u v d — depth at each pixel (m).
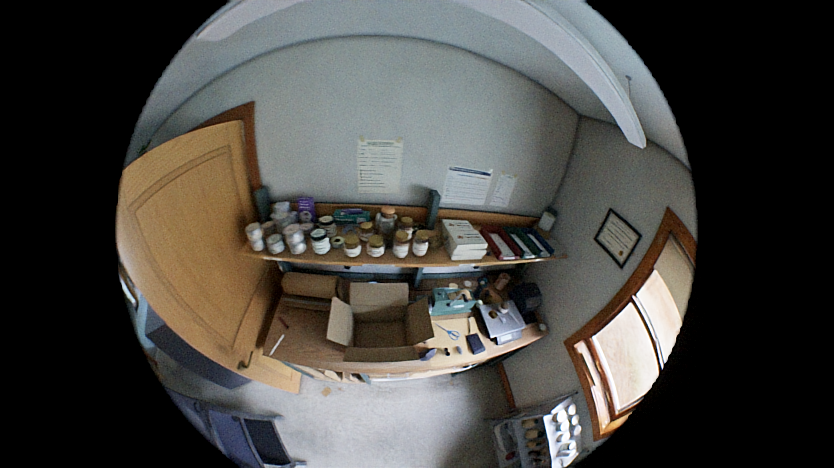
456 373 1.256
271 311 0.945
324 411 0.877
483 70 0.560
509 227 0.986
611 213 0.545
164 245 0.182
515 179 0.919
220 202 0.517
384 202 0.938
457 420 0.920
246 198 0.723
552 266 1.033
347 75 0.546
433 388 1.228
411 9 0.245
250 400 0.639
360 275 1.229
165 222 0.188
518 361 1.141
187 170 0.276
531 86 0.583
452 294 1.081
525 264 1.266
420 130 0.737
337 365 0.703
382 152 0.781
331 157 0.763
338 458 0.465
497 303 1.093
